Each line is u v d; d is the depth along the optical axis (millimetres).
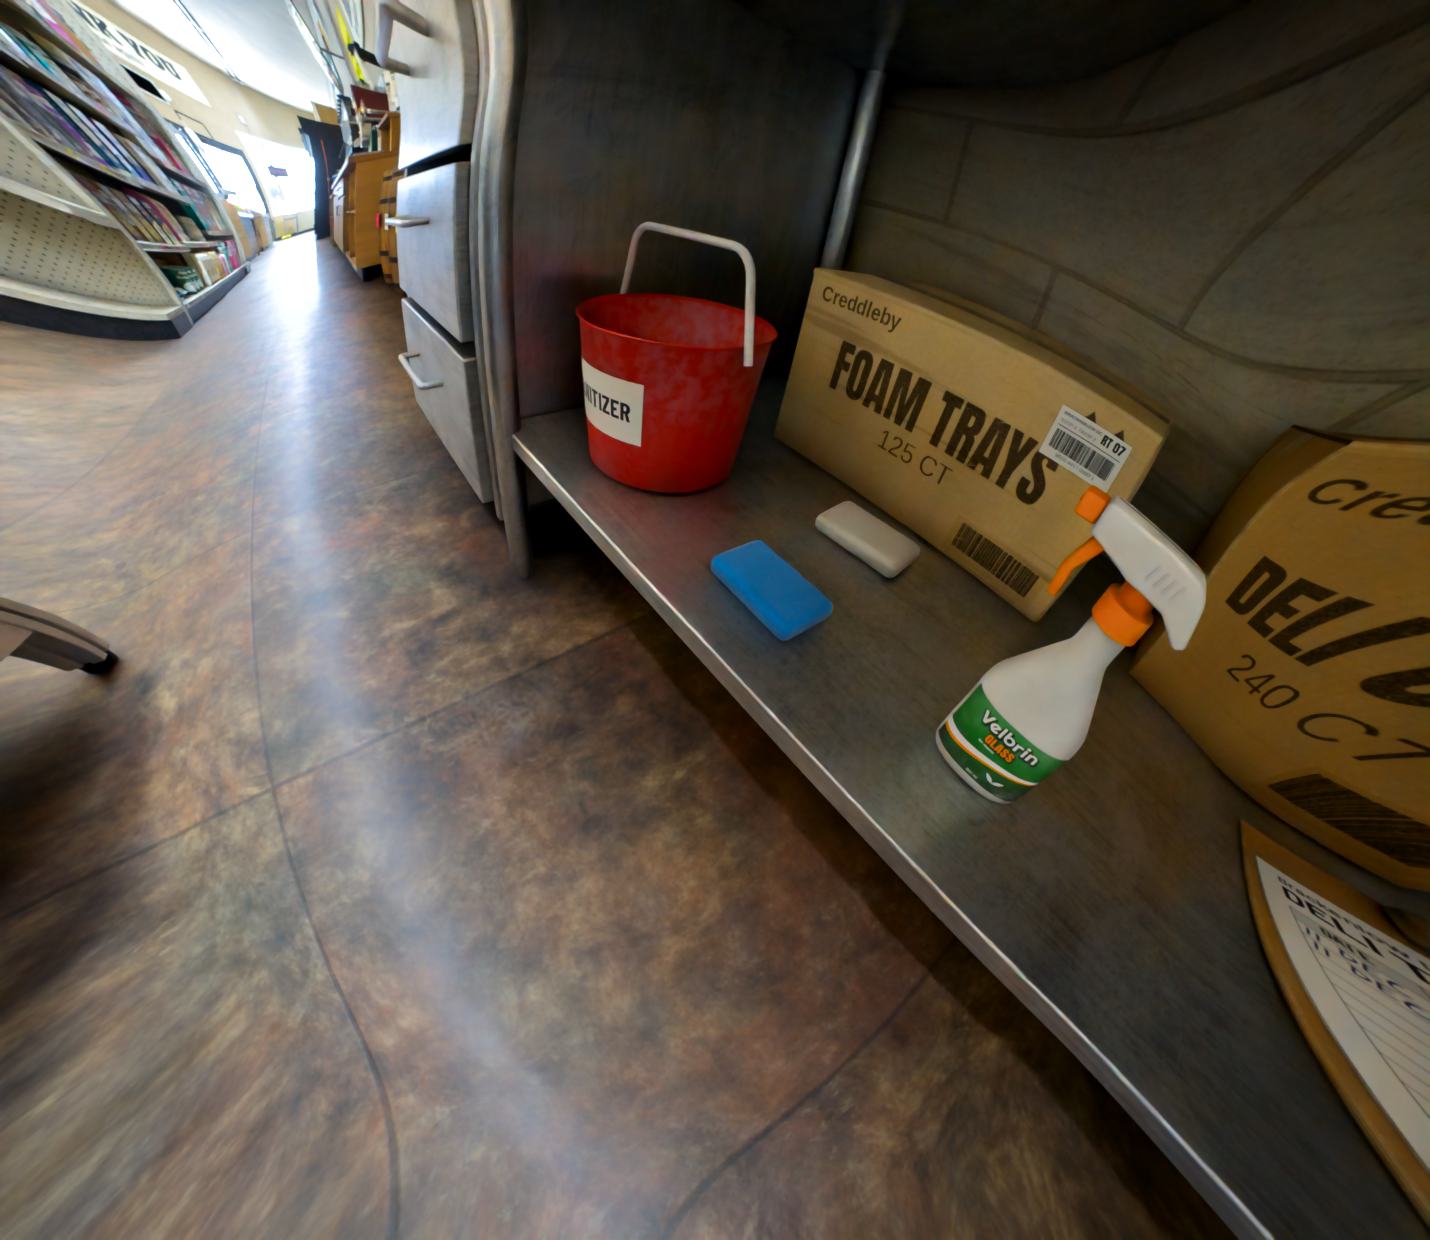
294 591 708
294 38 5621
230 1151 264
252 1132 267
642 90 430
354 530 833
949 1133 316
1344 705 274
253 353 1564
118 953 320
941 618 469
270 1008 310
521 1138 289
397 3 335
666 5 355
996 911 270
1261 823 317
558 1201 263
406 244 665
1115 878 283
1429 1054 223
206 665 571
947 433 491
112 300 1896
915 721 375
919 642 440
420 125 466
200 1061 285
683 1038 389
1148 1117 186
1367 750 275
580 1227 256
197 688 539
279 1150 264
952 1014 412
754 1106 342
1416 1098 209
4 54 2052
